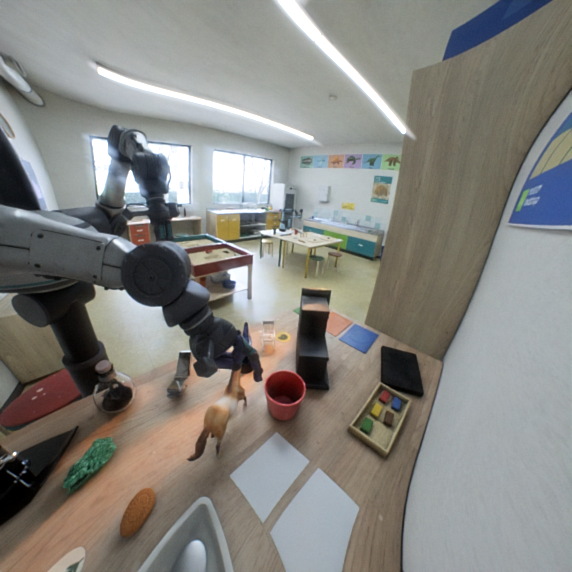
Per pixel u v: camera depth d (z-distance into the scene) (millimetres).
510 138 506
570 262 188
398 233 836
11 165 319
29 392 842
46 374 1267
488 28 624
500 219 571
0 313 1080
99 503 297
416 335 854
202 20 1418
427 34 1380
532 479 144
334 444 433
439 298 761
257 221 6554
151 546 266
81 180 3231
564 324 164
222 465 370
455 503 206
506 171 527
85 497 302
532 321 206
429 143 668
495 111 515
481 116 538
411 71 1793
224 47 1719
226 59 1920
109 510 291
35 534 282
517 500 149
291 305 2791
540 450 144
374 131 3982
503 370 225
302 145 6185
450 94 577
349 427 461
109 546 267
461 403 316
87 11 1491
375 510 312
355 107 2969
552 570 129
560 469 132
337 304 2909
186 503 303
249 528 284
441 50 1497
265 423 478
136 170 326
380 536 287
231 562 257
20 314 369
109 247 162
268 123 4063
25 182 335
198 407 496
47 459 339
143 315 2234
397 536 289
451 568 192
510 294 299
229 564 242
